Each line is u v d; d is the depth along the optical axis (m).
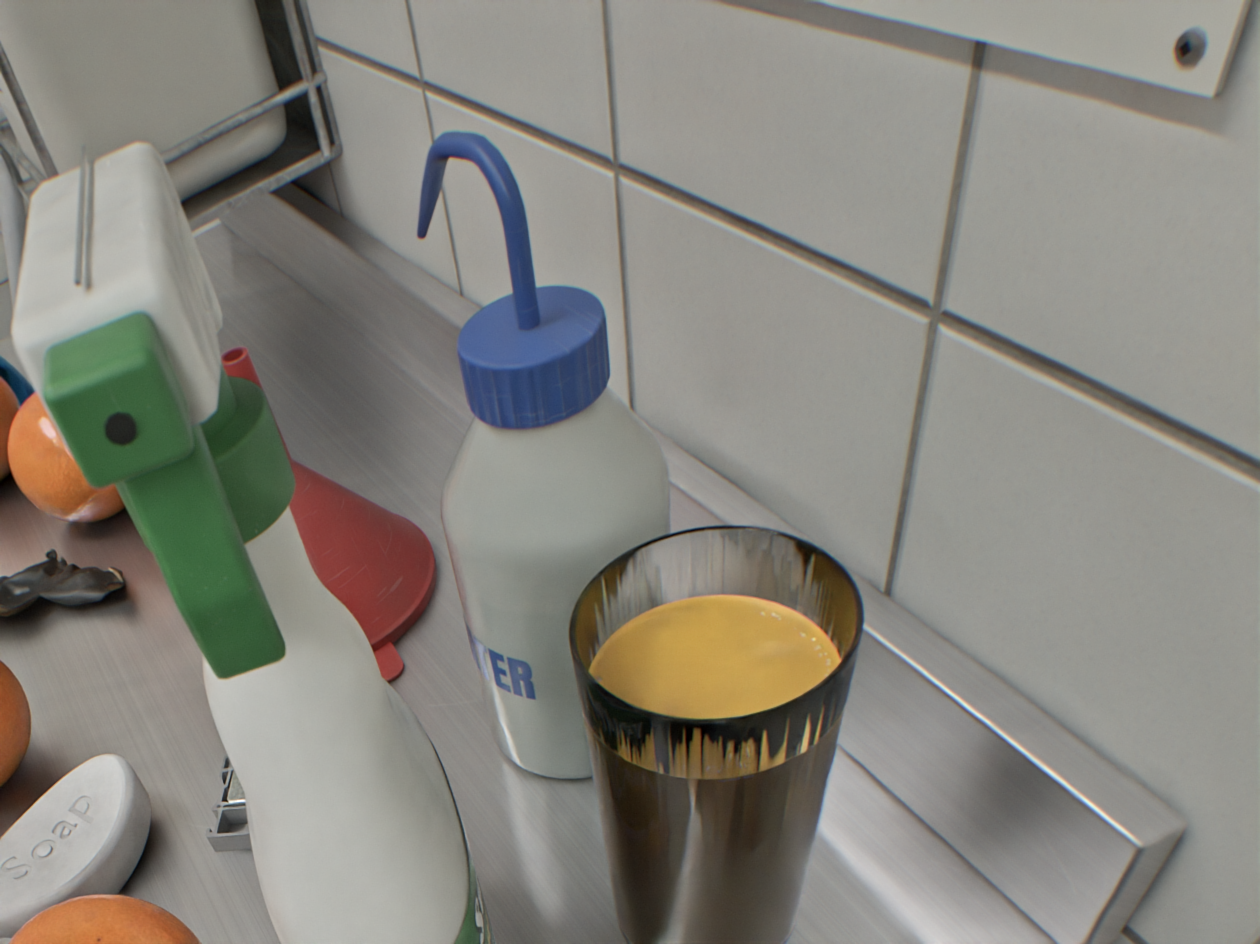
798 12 0.254
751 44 0.273
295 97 0.530
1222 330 0.202
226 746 0.247
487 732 0.435
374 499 0.542
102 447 0.139
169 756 0.484
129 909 0.354
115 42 0.494
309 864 0.250
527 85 0.376
